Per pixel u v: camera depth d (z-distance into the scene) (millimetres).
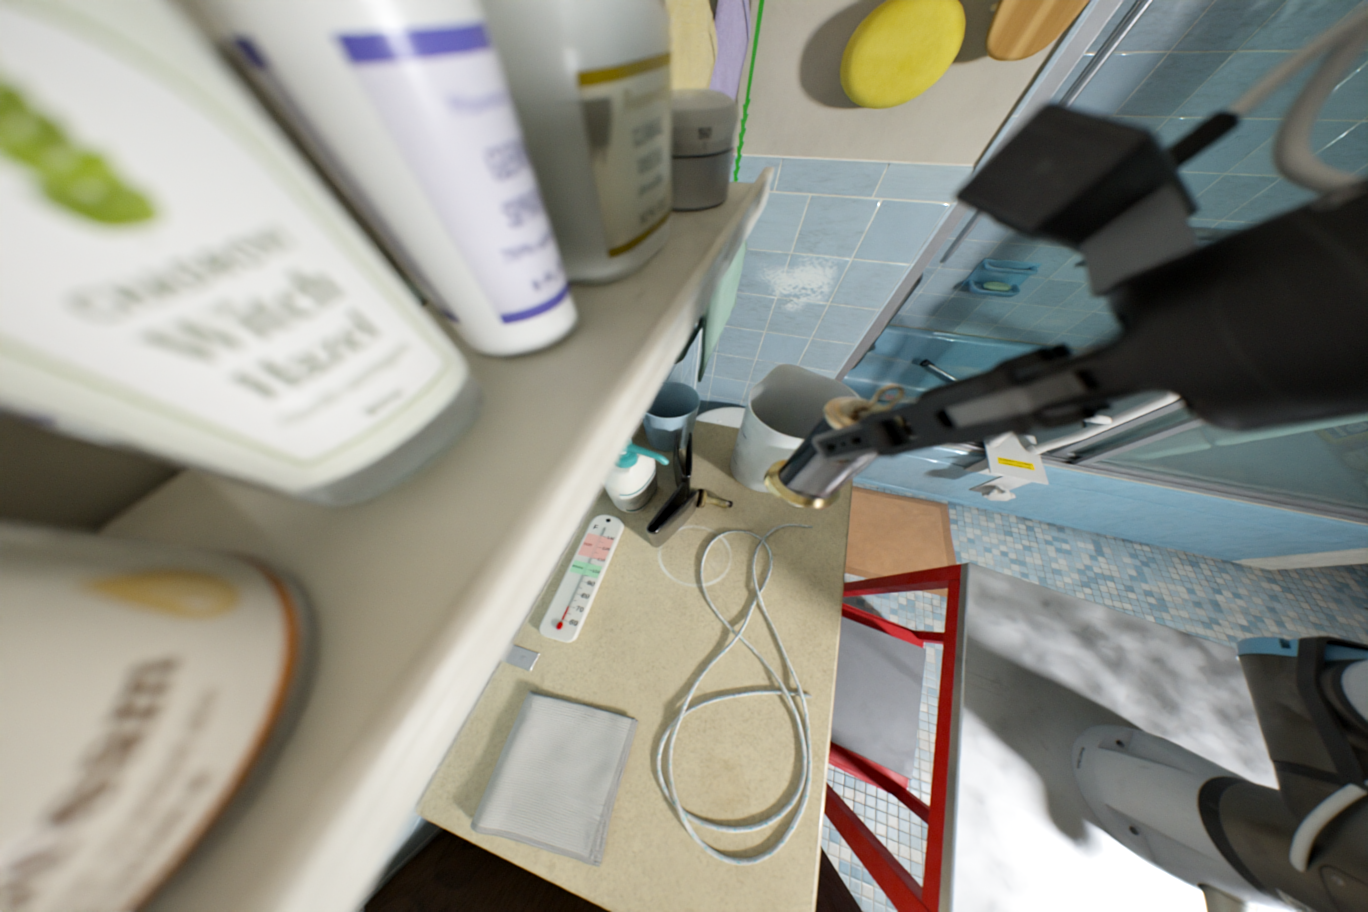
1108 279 119
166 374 58
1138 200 107
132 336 53
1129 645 412
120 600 58
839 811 478
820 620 431
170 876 60
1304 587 1127
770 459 427
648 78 134
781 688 385
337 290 72
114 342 52
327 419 80
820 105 480
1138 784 310
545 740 364
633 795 342
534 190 110
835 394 427
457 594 92
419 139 82
